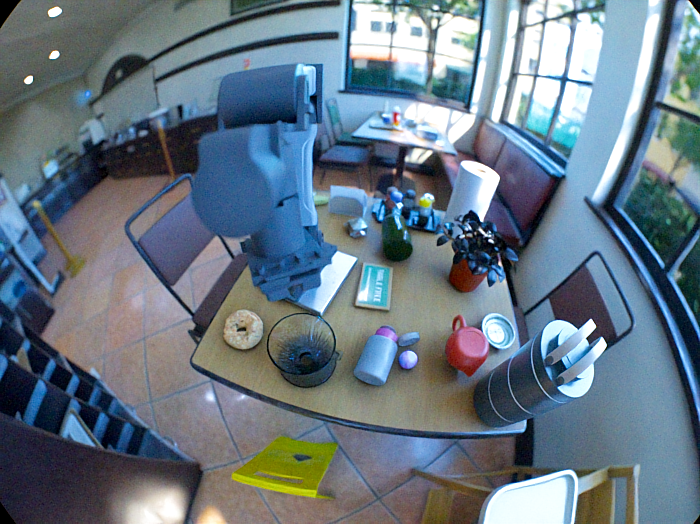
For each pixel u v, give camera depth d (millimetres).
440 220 796
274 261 218
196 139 2245
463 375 421
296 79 149
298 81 151
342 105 2358
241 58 1963
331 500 650
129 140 2264
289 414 932
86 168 2548
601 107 466
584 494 185
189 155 2428
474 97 1927
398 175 1956
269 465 449
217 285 855
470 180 587
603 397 407
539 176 1041
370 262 633
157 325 1148
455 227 705
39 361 249
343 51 1870
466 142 2340
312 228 447
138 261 1513
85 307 1084
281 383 398
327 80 2150
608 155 508
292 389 393
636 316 365
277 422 897
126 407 675
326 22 1599
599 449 302
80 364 761
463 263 515
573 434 466
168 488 388
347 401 385
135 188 2579
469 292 576
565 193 870
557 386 196
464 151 2426
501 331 483
